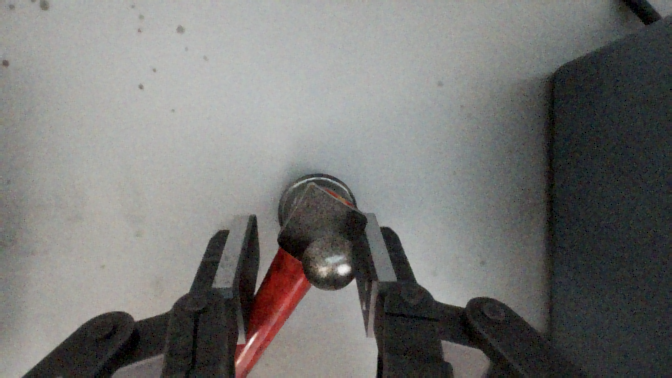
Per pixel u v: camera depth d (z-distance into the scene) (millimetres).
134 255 136
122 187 135
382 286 93
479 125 156
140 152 137
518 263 158
